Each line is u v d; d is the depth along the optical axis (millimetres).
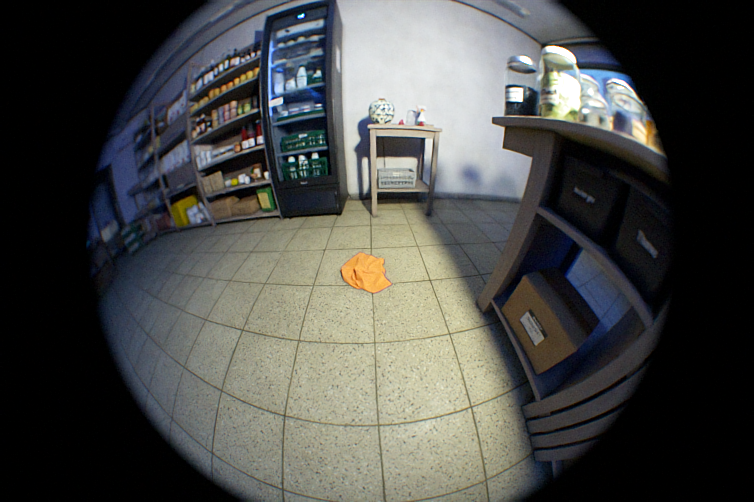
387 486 124
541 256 554
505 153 1554
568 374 224
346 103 1256
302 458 180
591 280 639
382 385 425
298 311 659
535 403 218
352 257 981
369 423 316
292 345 523
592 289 574
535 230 397
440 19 683
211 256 945
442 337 566
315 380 423
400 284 808
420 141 1506
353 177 1679
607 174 127
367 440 266
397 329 607
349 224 1326
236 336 498
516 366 403
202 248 1032
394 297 742
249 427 212
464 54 934
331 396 383
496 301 560
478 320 609
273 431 234
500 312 516
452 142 1511
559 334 250
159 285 568
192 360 316
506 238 1146
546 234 485
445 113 1340
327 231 1238
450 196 1848
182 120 693
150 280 562
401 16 693
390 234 1196
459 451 204
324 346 537
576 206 240
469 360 471
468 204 1730
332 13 452
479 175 1717
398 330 603
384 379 443
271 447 180
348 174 1657
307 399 362
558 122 192
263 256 976
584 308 259
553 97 178
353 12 639
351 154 1544
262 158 1409
